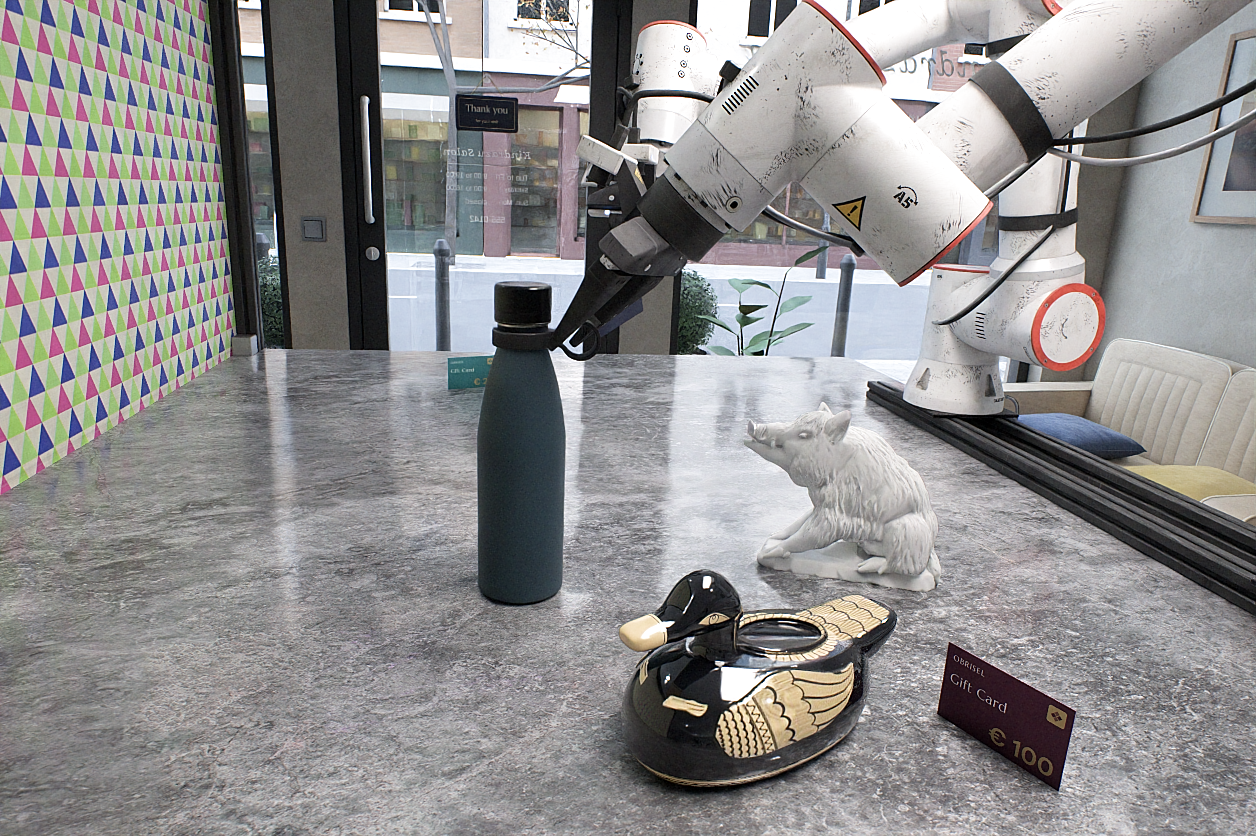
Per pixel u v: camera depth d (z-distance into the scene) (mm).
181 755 473
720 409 1319
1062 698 569
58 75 947
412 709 524
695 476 992
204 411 1175
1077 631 662
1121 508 861
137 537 756
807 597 698
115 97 1086
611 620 646
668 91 599
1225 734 537
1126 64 564
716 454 1083
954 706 532
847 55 509
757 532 832
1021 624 669
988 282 1144
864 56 510
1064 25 572
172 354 1276
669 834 431
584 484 948
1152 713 556
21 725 492
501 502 636
